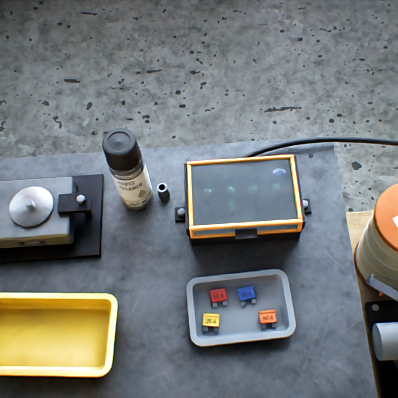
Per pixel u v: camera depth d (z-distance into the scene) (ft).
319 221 3.662
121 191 3.586
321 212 3.690
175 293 3.503
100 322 3.435
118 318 3.453
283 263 3.548
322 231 3.629
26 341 3.410
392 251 3.979
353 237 4.863
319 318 3.379
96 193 3.809
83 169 3.946
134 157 3.284
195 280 3.457
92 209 3.756
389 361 4.302
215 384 3.245
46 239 3.559
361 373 3.224
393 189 4.090
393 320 4.439
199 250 3.621
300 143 3.869
